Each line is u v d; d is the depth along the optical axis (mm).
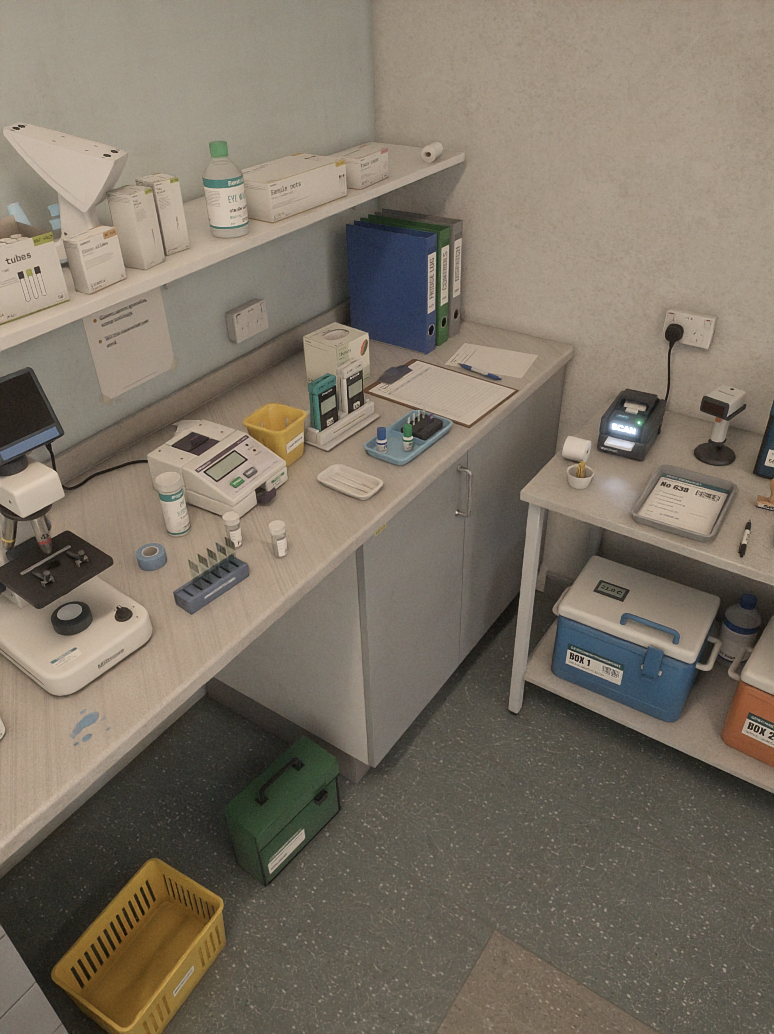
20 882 1924
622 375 2139
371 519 1555
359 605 1702
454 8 1907
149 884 1810
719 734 2012
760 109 1657
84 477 1705
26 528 1248
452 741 2223
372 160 1779
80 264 1266
